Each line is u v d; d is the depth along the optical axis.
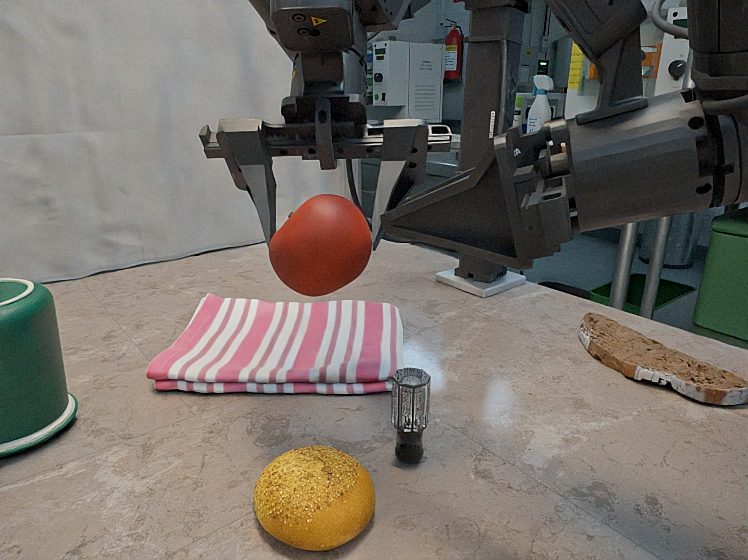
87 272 0.770
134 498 0.349
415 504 0.344
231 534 0.321
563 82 8.456
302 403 0.455
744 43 0.203
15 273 0.716
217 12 0.789
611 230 3.931
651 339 0.540
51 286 0.729
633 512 0.337
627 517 0.333
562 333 0.584
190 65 0.793
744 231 1.146
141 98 0.753
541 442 0.404
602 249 3.744
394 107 2.317
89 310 0.649
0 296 0.378
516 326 0.602
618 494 0.352
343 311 0.596
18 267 0.717
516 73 0.632
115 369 0.511
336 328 0.571
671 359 0.501
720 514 0.335
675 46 1.308
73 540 0.317
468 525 0.327
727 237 1.175
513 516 0.334
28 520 0.332
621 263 1.278
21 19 0.645
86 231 0.760
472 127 0.642
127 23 0.719
